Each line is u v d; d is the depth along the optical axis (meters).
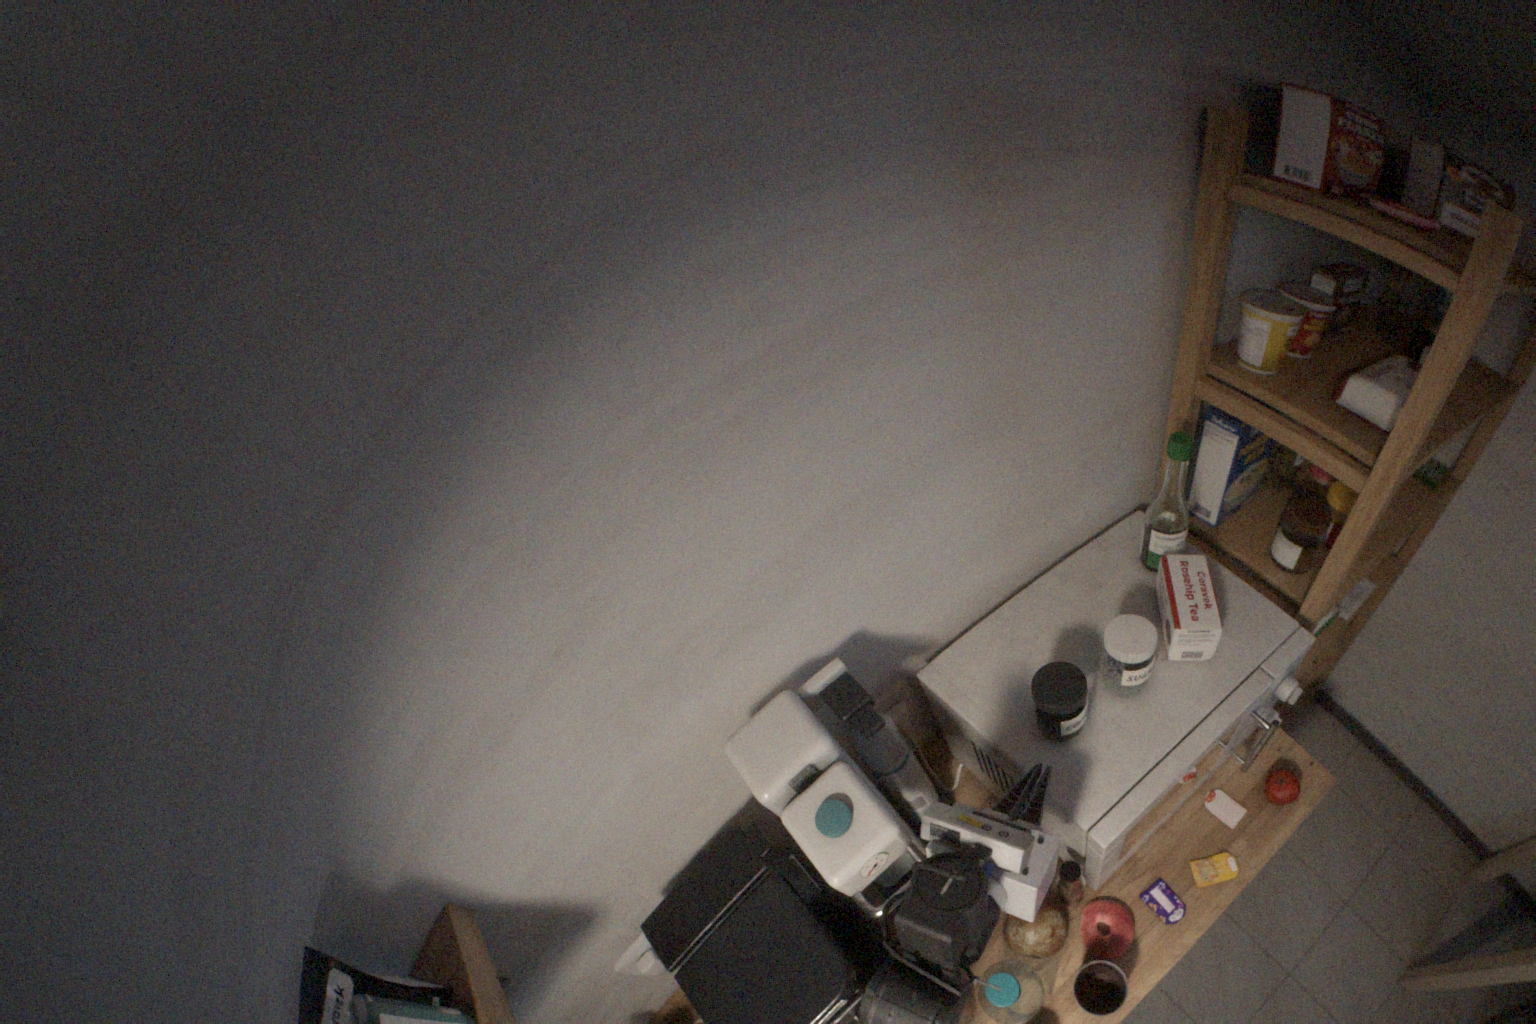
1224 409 0.613
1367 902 1.836
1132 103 0.165
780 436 0.365
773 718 0.520
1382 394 0.503
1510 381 0.654
